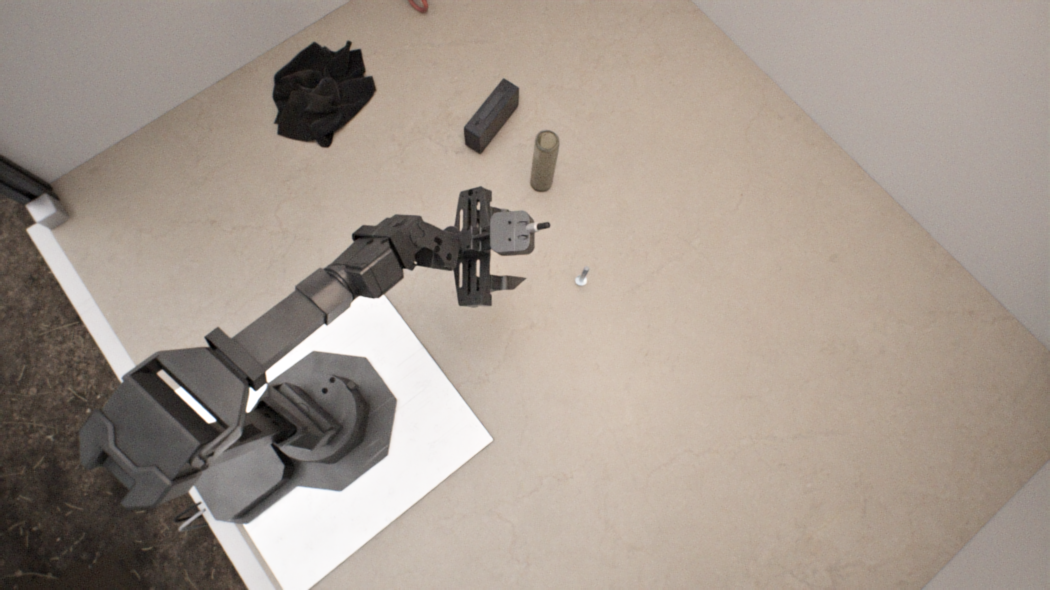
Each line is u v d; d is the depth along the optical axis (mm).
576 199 1066
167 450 507
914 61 889
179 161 1074
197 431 515
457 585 898
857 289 1030
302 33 1148
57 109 956
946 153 937
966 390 987
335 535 904
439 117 1105
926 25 843
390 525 918
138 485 505
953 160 935
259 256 1029
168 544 1698
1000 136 854
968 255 1020
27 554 1688
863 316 1018
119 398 517
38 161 1009
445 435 945
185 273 1019
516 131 1100
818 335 1008
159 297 1007
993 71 808
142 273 1018
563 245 1043
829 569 912
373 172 1074
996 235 954
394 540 913
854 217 1065
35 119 946
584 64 1140
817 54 1019
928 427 970
